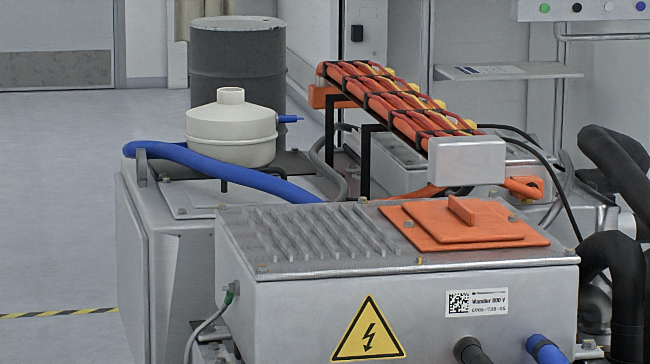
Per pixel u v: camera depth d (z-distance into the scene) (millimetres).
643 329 1929
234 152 2545
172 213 2309
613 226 2401
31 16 9859
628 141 2677
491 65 5540
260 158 2567
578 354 1803
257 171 2314
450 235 1797
